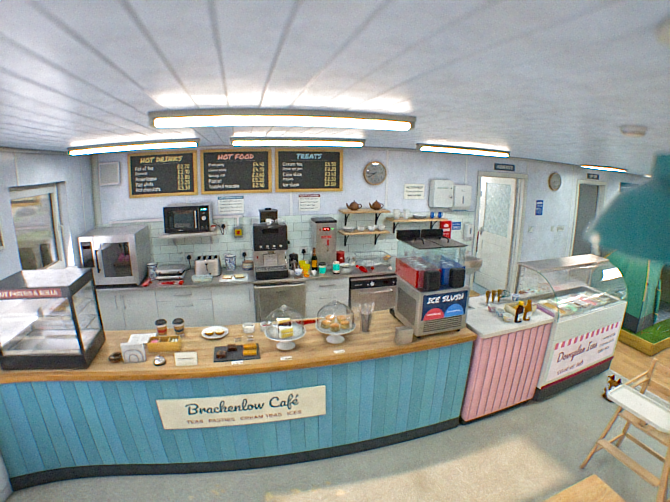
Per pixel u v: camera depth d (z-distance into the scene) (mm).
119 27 456
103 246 3219
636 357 3432
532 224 5367
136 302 3388
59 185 2820
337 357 2216
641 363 3291
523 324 2609
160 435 2010
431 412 2589
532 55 594
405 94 1118
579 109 1019
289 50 677
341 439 2404
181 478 2066
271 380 2143
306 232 4350
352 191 4407
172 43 571
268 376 2131
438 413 2615
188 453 2093
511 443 2438
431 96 1124
